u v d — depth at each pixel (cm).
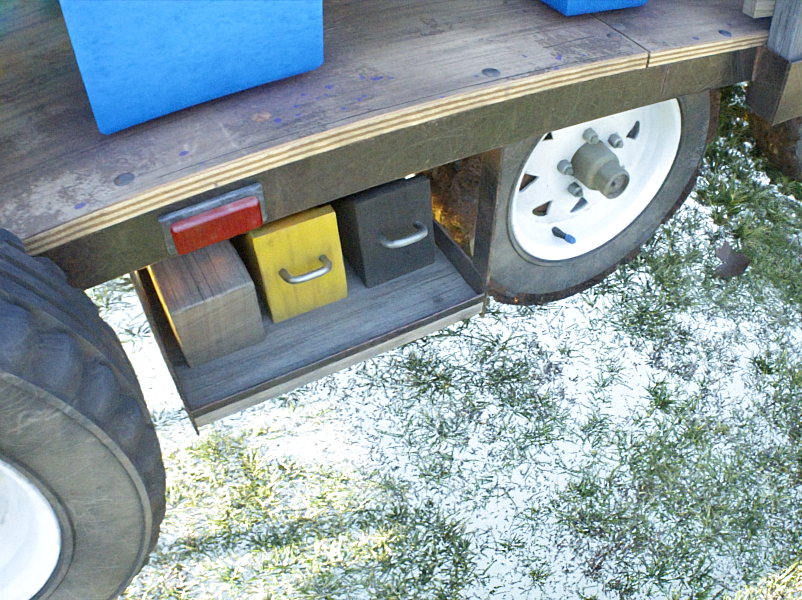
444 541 88.4
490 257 71.6
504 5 66.2
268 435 99.5
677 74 65.1
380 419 101.8
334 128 50.4
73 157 49.0
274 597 82.8
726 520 87.8
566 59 58.4
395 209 73.3
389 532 89.1
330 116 51.5
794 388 103.6
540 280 108.3
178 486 93.6
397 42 59.9
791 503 89.2
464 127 56.8
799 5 61.7
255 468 95.7
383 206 72.4
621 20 65.4
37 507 43.4
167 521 89.2
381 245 75.0
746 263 118.2
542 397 103.7
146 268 80.1
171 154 48.6
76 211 44.6
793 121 118.2
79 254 46.6
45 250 44.5
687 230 129.4
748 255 125.1
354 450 98.0
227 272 67.3
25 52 62.9
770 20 70.1
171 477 93.8
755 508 88.0
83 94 55.6
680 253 123.7
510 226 96.0
